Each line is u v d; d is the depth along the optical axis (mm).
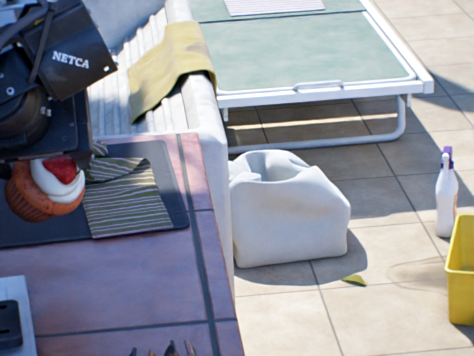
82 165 1222
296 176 3222
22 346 1118
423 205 3530
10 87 1038
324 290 3094
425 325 2915
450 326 2905
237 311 3016
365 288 3094
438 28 5113
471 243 3149
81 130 1152
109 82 2236
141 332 1155
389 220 3449
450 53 4800
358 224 3434
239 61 3850
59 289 1240
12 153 1136
